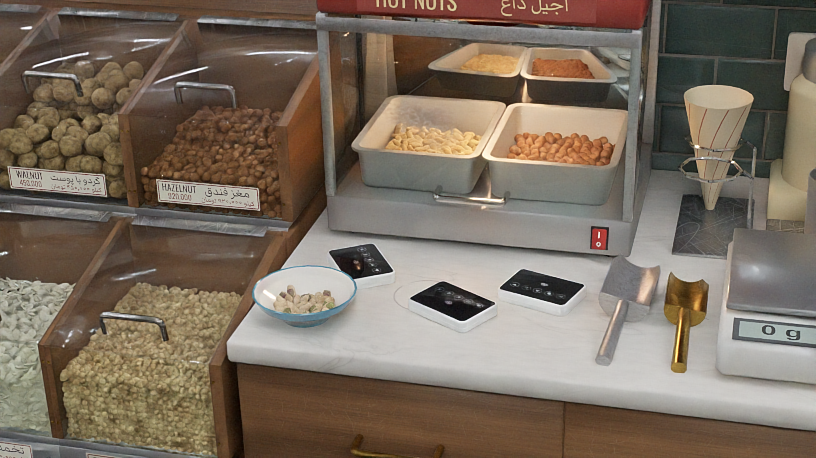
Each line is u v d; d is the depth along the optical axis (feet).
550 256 5.967
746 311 5.130
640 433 5.123
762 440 5.005
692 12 6.429
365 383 5.340
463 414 5.287
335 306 5.515
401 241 6.133
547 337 5.348
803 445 4.971
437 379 5.204
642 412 5.087
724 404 4.939
